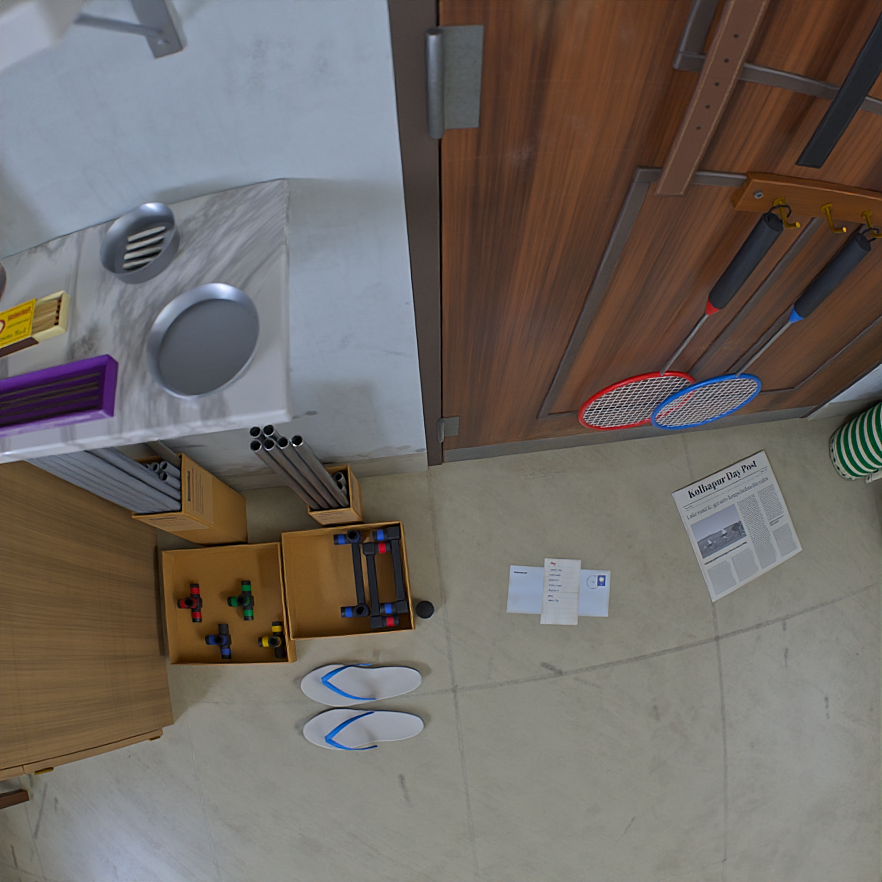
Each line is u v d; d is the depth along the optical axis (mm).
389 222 505
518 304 676
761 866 975
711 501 1260
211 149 380
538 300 671
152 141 356
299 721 1147
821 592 1185
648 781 1081
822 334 817
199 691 1165
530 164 447
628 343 806
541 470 1298
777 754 1072
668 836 1032
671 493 1274
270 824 1071
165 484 882
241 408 369
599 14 293
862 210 468
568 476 1293
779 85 331
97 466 670
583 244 566
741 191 467
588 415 1098
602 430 1203
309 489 967
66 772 1088
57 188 369
